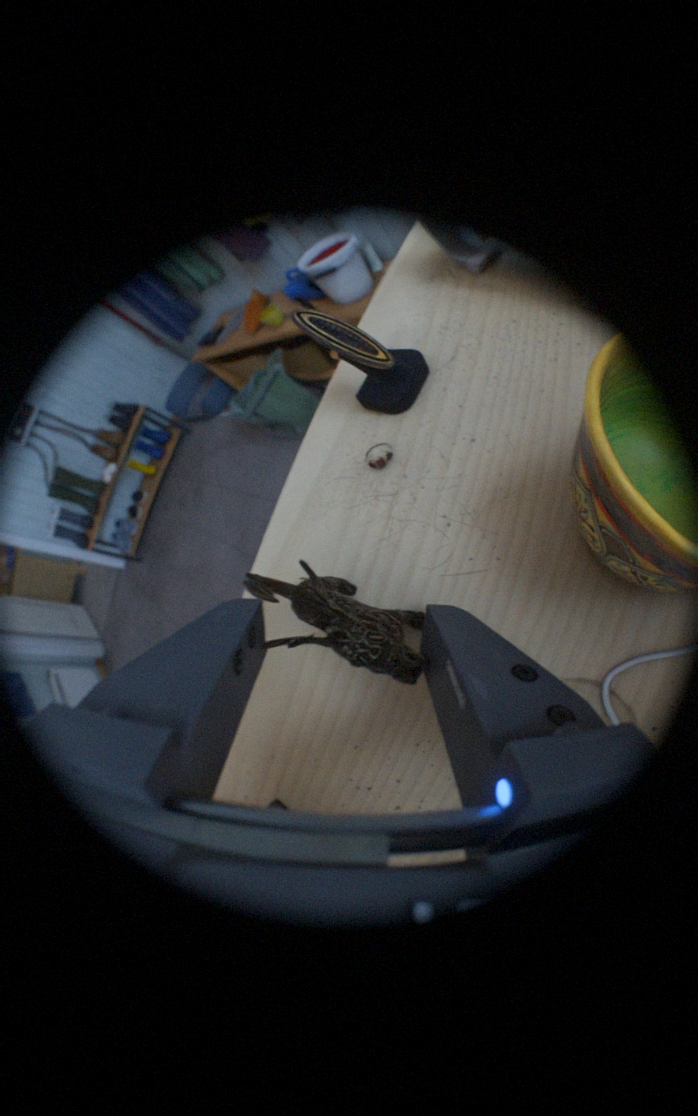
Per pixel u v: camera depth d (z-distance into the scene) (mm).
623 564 87
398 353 195
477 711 66
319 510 222
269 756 206
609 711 111
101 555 2176
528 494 153
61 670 1878
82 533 1867
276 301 1193
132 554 2114
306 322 164
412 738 160
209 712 68
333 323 168
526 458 156
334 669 193
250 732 218
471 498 169
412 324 212
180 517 1984
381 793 161
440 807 143
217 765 69
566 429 145
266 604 231
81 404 1675
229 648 87
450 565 169
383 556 190
